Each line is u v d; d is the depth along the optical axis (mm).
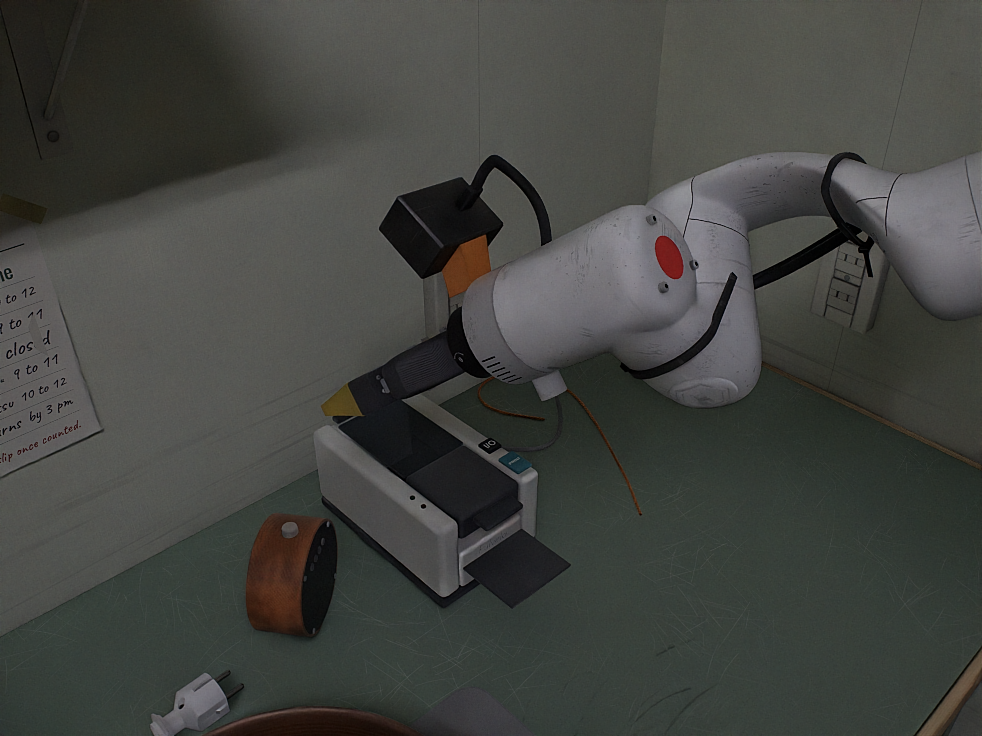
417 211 572
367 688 741
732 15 1012
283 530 747
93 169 686
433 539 764
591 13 989
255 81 749
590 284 503
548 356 549
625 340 521
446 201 593
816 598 819
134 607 811
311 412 948
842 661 762
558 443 1006
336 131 825
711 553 867
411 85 862
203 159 746
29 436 736
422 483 803
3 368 699
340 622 798
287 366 900
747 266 568
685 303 512
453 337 597
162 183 729
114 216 713
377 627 794
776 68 998
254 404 891
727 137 1080
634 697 734
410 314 989
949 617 800
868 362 1056
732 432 1022
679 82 1099
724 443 1005
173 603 815
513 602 762
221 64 722
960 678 747
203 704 691
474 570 792
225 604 815
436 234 567
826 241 609
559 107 1016
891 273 992
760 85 1021
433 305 982
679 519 906
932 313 488
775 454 989
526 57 950
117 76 669
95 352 750
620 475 961
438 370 596
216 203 771
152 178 722
